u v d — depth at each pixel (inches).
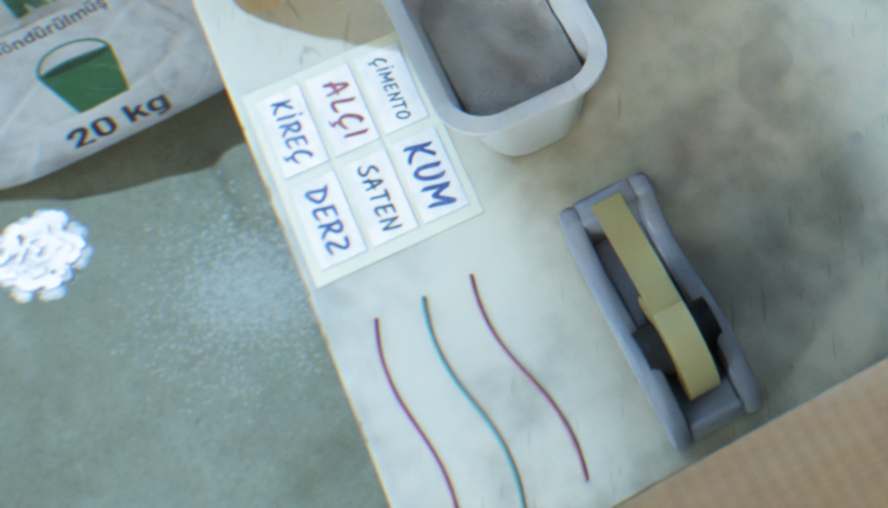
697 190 43.87
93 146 79.75
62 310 76.42
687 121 44.86
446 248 43.24
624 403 41.13
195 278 77.02
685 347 38.99
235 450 73.06
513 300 42.51
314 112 45.22
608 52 45.95
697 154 44.37
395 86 45.48
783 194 43.75
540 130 43.14
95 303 76.55
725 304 42.31
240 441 73.25
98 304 76.52
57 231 77.86
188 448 73.15
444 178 44.11
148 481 72.49
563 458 40.50
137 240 78.02
